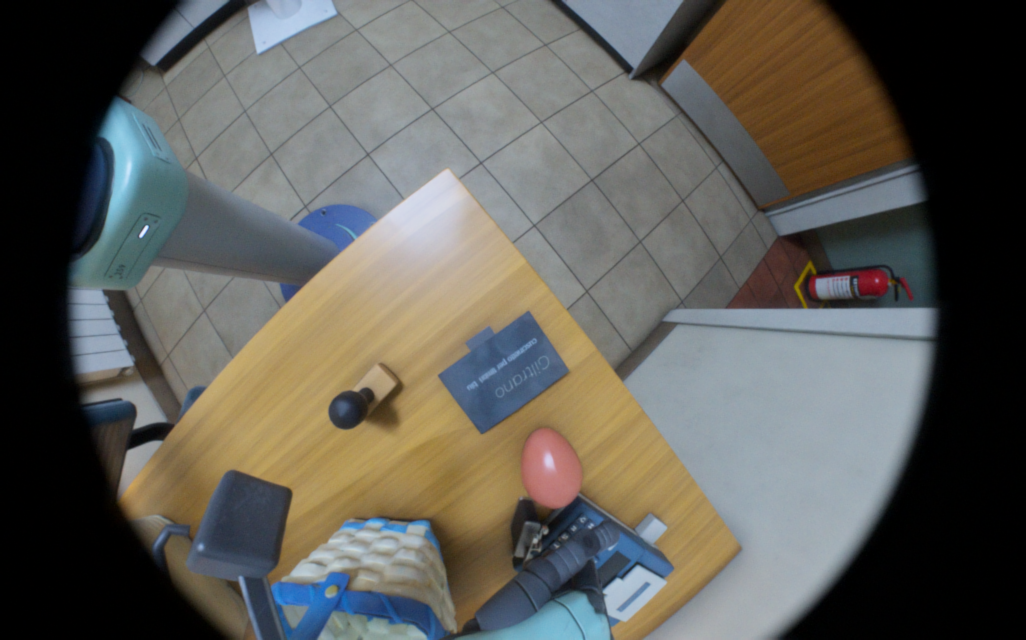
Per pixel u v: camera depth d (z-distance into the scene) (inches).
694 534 11.07
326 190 37.71
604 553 9.09
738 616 8.70
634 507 10.77
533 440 9.12
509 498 10.24
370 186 38.42
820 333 18.09
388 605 5.19
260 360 9.43
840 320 16.67
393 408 9.94
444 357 10.21
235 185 36.04
